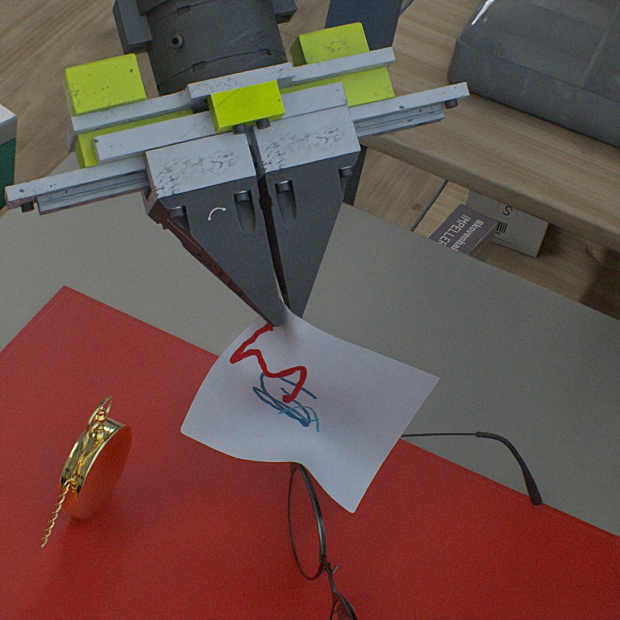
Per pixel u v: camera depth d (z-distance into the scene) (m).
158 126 0.600
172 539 0.665
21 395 0.714
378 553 0.679
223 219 0.609
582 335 0.819
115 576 0.645
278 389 0.647
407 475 0.718
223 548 0.667
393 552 0.681
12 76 2.364
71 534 0.658
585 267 1.432
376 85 0.632
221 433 0.664
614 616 0.673
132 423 0.713
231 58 0.602
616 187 0.913
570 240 1.460
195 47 0.603
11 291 0.769
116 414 0.716
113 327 0.759
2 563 0.639
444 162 0.903
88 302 0.770
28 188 0.597
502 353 0.797
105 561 0.650
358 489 0.667
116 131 0.606
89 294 0.778
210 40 0.602
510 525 0.705
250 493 0.693
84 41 2.471
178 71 0.607
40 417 0.706
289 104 0.613
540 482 0.732
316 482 0.705
